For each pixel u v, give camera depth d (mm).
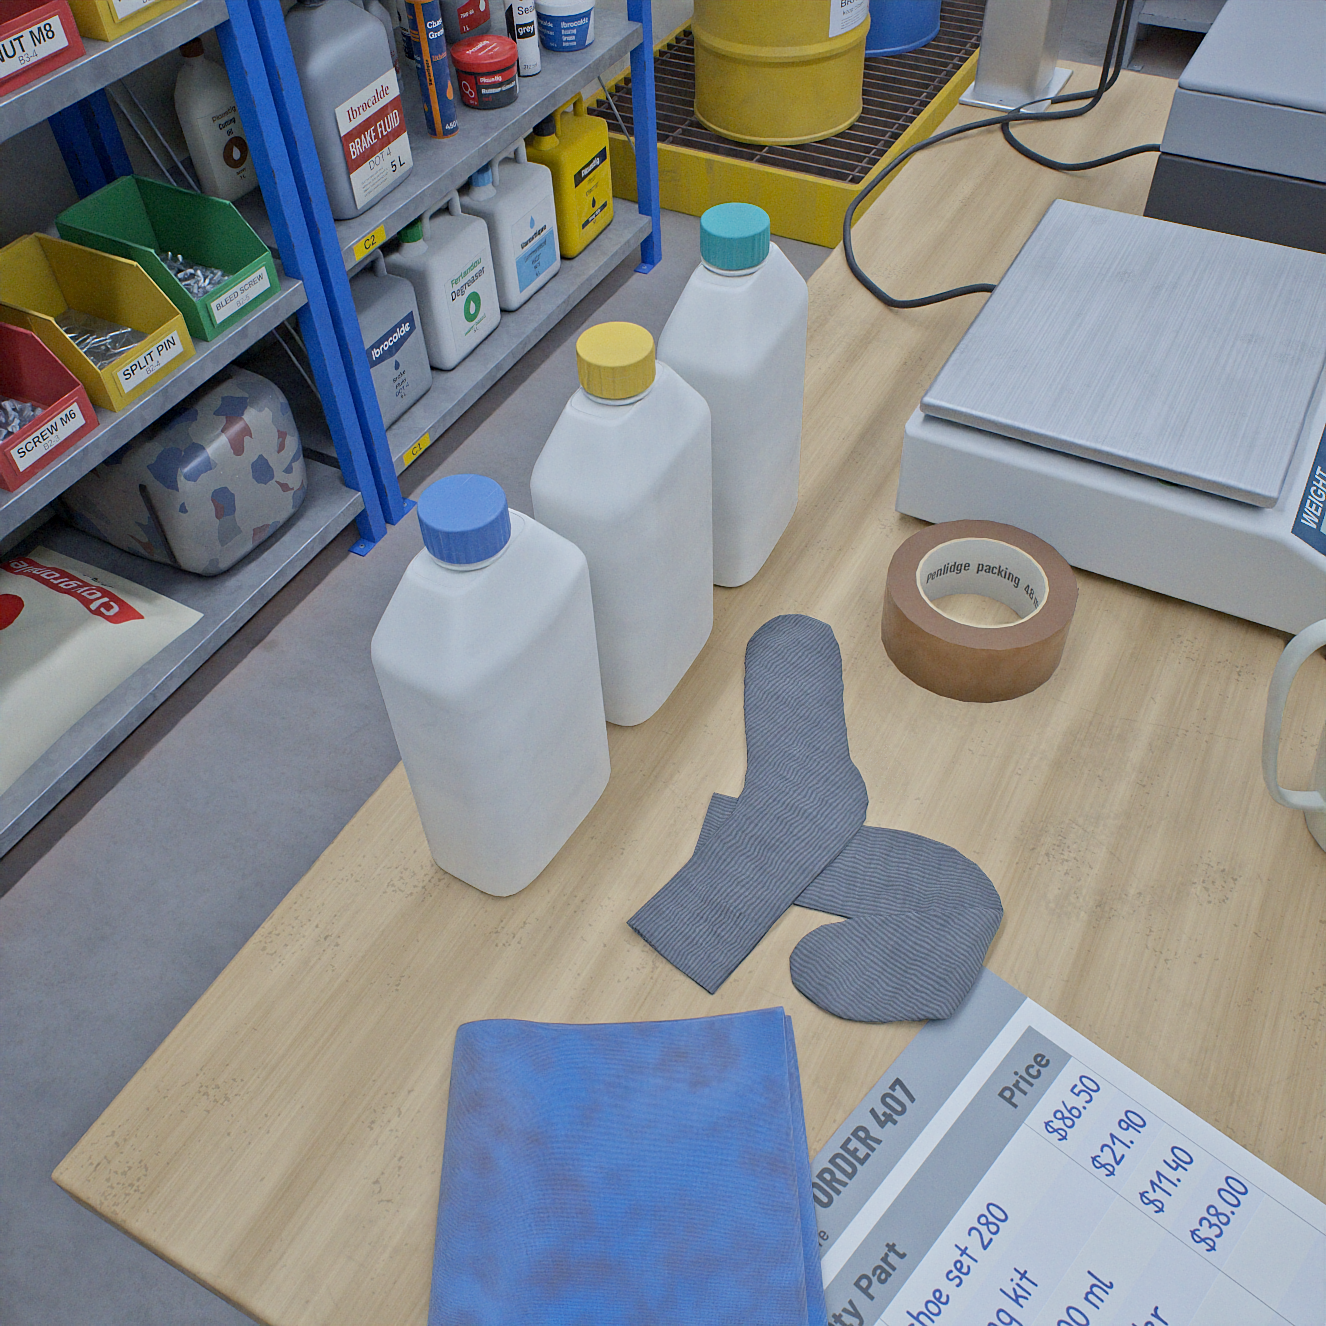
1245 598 785
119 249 1716
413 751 620
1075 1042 626
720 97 2861
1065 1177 582
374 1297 560
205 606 1979
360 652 2066
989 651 742
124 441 1663
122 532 1978
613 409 641
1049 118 1285
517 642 582
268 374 2396
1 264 1698
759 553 843
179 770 1915
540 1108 604
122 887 1778
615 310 2718
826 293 1089
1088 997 643
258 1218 584
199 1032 648
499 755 609
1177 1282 551
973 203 1183
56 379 1608
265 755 1928
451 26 2376
